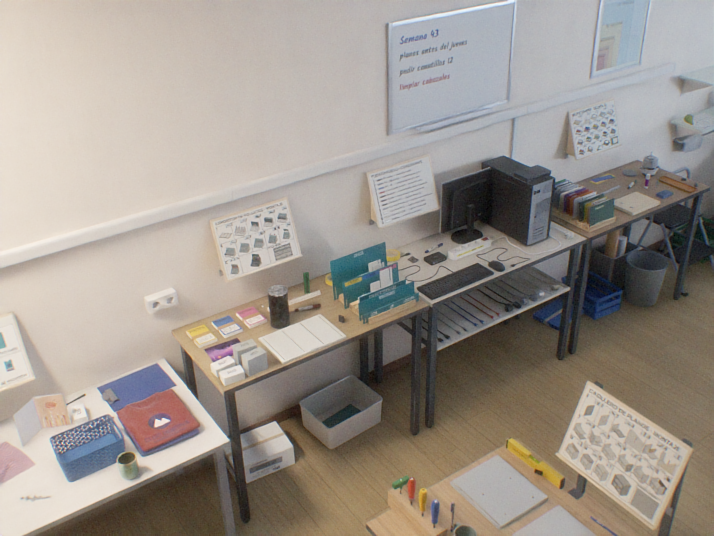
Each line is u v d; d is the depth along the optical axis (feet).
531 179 14.667
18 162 10.566
